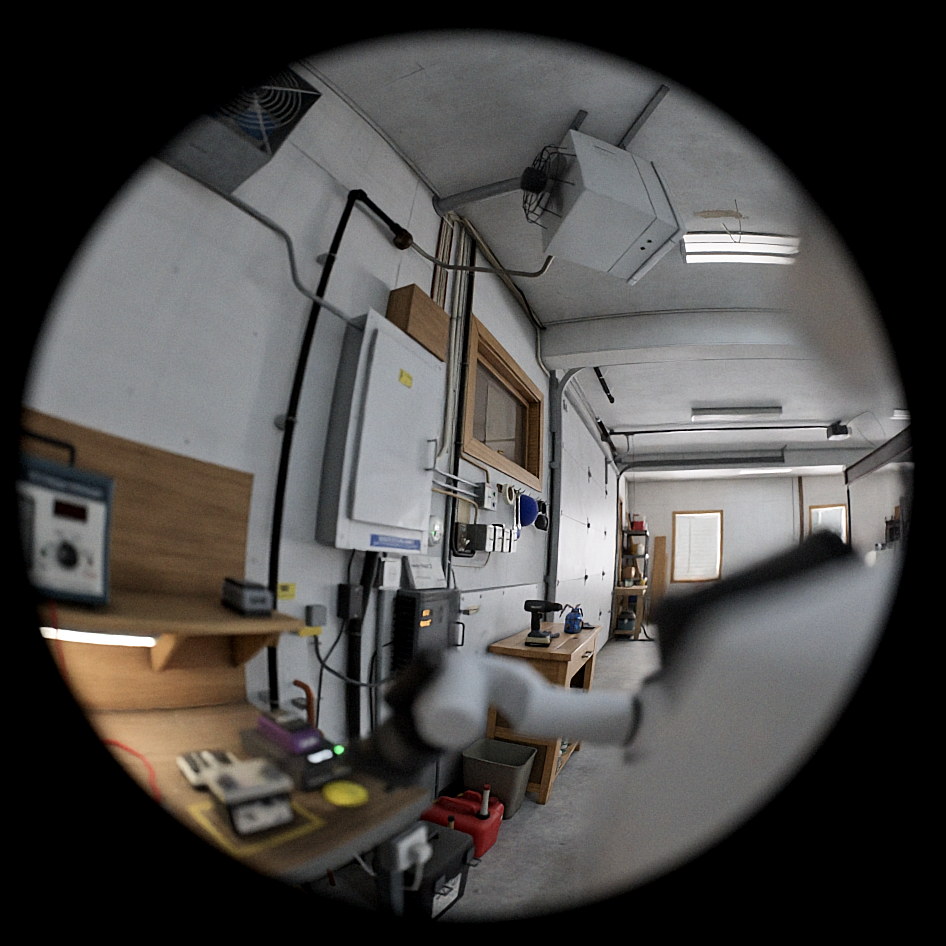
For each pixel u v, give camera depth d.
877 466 3.299
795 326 0.072
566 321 2.880
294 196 0.958
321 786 0.495
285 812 0.365
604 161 1.097
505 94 1.065
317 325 1.108
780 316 0.078
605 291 2.461
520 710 0.430
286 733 0.543
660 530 8.269
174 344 0.700
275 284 0.952
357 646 1.154
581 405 4.327
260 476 0.941
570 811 1.441
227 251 0.791
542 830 1.288
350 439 1.101
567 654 1.672
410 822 0.522
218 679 0.736
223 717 0.657
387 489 1.212
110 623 0.376
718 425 4.661
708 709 0.073
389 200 1.386
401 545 1.291
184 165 0.571
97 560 0.389
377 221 1.329
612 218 1.143
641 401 4.276
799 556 0.176
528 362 2.780
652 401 4.232
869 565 0.091
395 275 1.444
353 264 1.231
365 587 1.203
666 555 8.078
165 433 0.698
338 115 1.045
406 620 1.356
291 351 1.025
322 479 1.124
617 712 0.389
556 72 0.901
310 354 1.089
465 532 1.825
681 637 0.175
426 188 1.635
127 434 0.610
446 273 1.775
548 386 3.192
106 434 0.548
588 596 4.246
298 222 0.992
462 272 1.911
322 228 1.085
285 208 0.936
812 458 4.894
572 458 3.579
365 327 1.154
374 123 1.222
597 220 1.169
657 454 6.288
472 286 1.977
